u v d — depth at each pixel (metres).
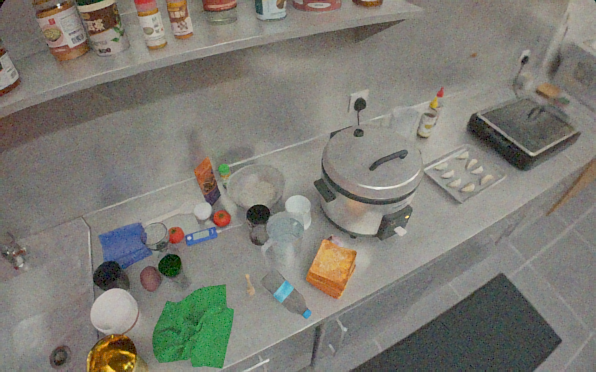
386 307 1.144
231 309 0.832
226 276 0.909
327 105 1.167
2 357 0.842
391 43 1.098
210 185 1.024
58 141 0.782
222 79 0.899
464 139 1.350
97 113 0.788
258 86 0.973
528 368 1.465
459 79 1.443
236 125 1.037
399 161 0.868
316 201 1.105
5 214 0.830
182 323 0.801
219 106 0.957
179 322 0.801
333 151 0.909
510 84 1.697
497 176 1.190
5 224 0.851
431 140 1.342
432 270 1.077
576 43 1.524
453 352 1.552
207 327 0.796
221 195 1.124
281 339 0.790
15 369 0.881
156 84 0.816
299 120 1.154
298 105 1.102
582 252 1.943
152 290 0.846
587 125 1.465
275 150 1.203
